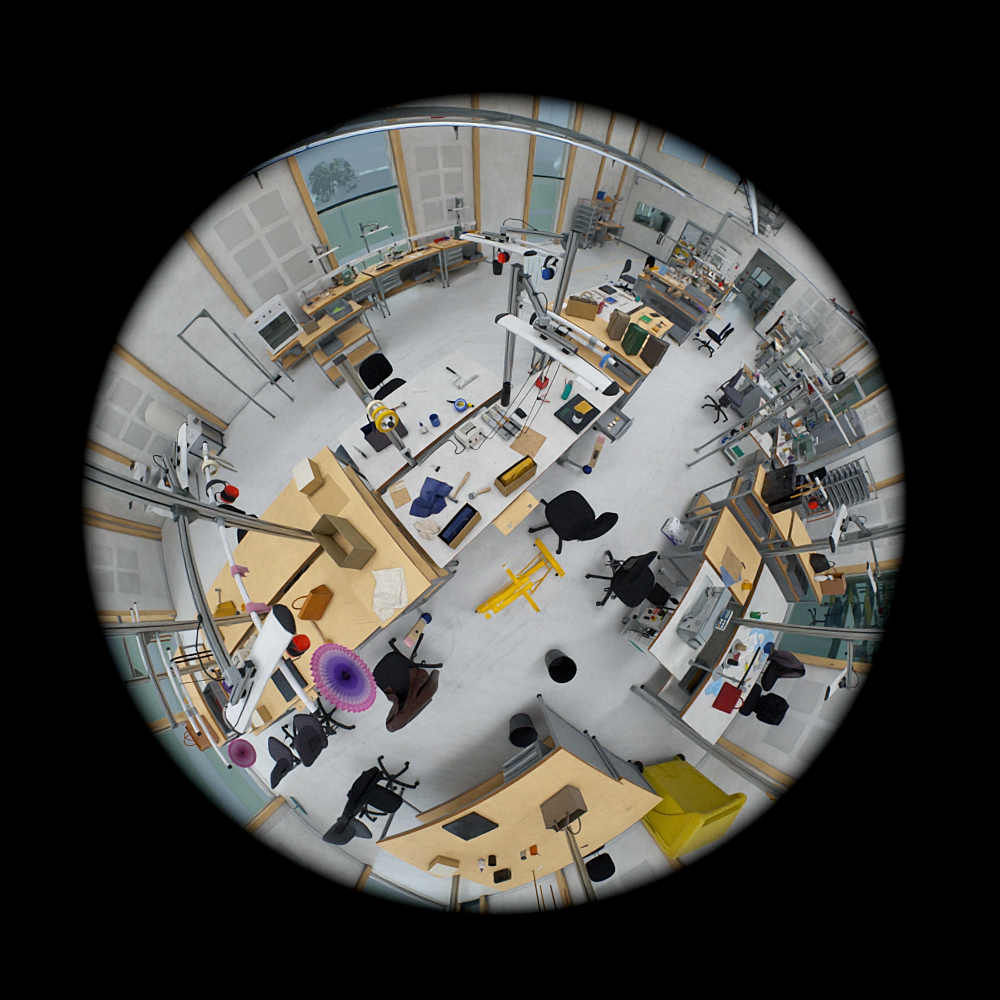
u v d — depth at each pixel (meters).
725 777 1.002
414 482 1.818
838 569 1.369
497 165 2.034
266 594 1.519
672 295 2.947
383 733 1.814
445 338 3.315
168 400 1.581
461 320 3.465
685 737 1.703
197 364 1.757
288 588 1.932
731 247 2.950
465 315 3.512
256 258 1.406
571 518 2.027
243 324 2.041
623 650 2.125
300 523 1.708
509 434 1.936
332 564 1.625
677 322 3.401
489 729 1.886
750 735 1.225
